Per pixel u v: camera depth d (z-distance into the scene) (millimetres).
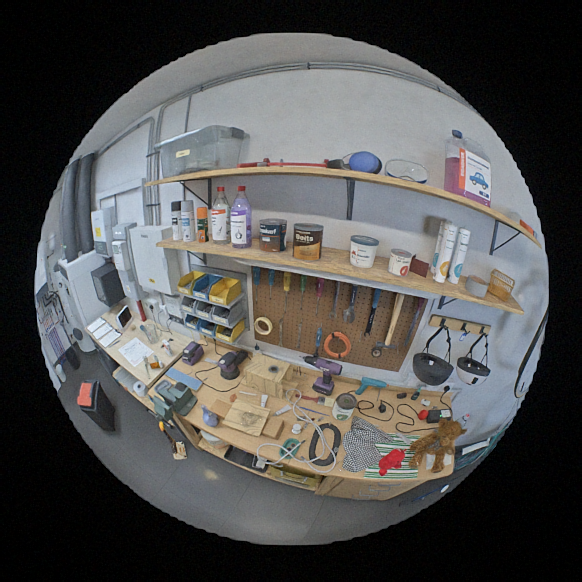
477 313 817
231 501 1035
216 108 805
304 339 1190
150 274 1298
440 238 706
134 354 1315
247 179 940
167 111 864
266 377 1080
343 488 904
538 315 597
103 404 1319
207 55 384
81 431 905
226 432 900
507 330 761
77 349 2084
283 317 1173
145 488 824
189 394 1028
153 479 991
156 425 1560
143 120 905
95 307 1612
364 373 1191
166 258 1179
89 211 1368
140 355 1316
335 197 858
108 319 1626
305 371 1299
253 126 813
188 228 948
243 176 939
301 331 1173
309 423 986
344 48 376
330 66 551
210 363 1320
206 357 1364
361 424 945
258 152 867
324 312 1078
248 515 923
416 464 641
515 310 524
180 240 1012
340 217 888
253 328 1314
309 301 1080
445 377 737
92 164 1169
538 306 588
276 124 783
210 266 1226
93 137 712
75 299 1336
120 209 1329
